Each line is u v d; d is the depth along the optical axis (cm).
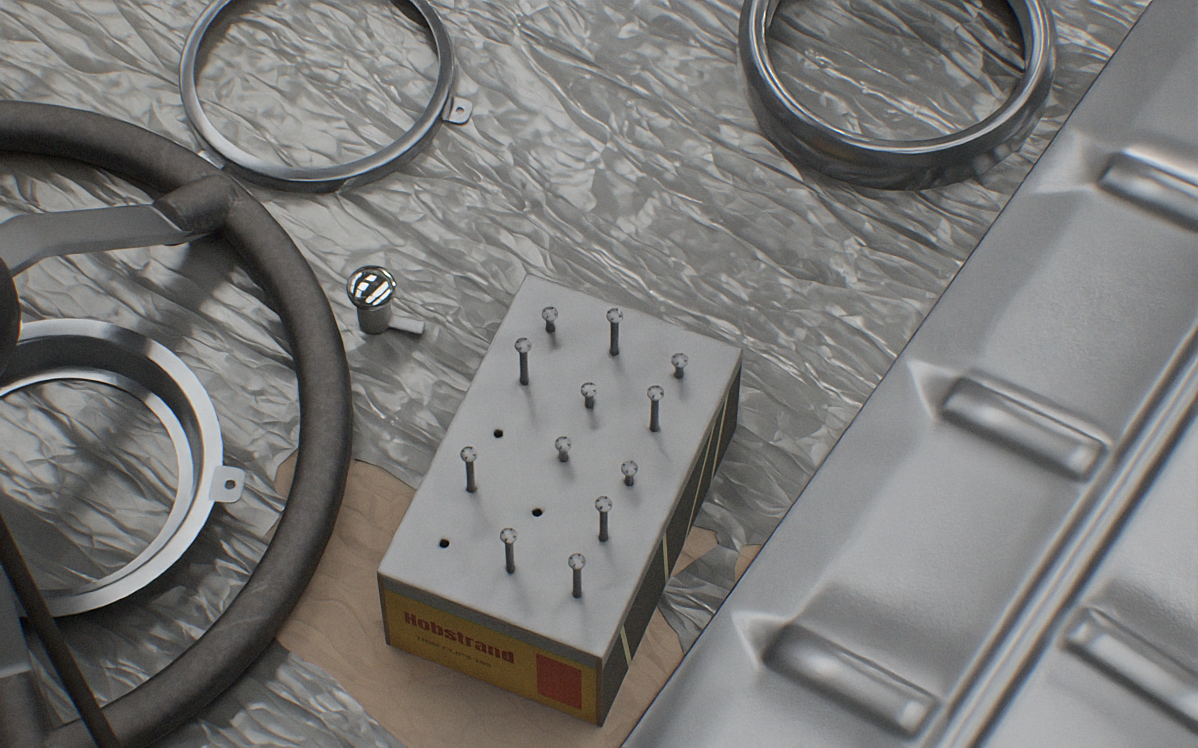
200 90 165.2
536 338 147.6
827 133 159.8
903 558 149.1
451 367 156.1
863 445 152.9
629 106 164.3
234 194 158.3
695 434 144.7
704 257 159.4
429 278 158.9
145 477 153.1
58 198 161.8
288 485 152.8
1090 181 160.7
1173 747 144.0
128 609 149.3
